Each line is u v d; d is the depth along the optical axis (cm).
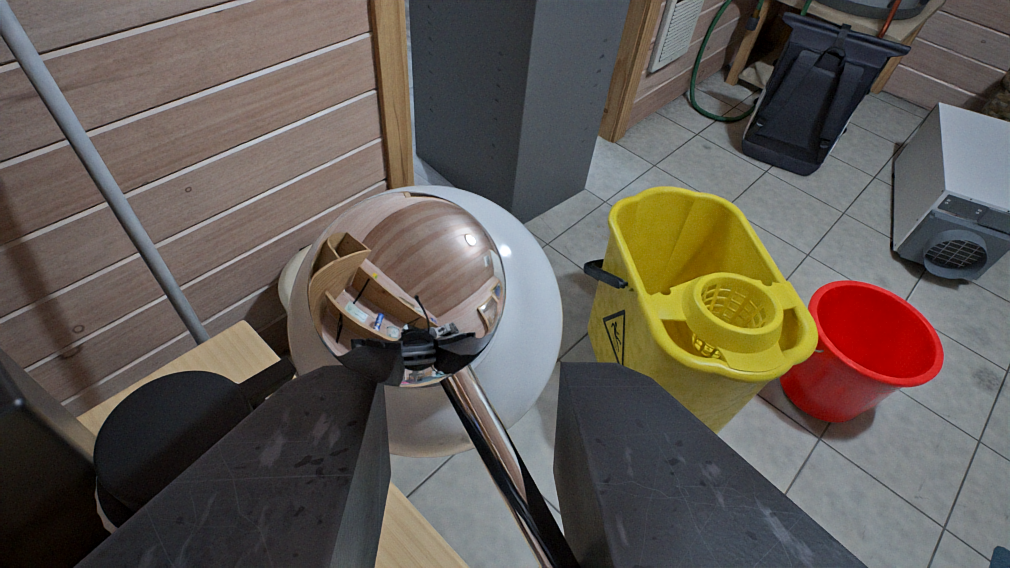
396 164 133.6
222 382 24.3
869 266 184.8
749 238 126.6
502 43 141.2
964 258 177.1
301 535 6.6
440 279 7.6
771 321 104.7
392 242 7.6
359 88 114.7
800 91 192.8
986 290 182.0
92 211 90.0
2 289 86.8
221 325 124.5
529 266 14.9
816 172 215.9
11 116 75.1
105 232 93.4
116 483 21.3
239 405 23.7
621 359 130.7
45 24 72.1
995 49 226.1
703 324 105.0
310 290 7.8
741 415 145.2
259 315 131.4
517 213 177.4
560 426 10.1
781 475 135.5
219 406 23.6
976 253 174.5
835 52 182.7
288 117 106.4
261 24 92.5
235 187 106.8
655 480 7.5
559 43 140.5
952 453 143.1
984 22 224.2
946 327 170.3
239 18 89.4
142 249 81.2
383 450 10.0
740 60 244.5
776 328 103.1
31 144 78.6
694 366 102.2
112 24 77.4
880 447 142.5
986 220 167.9
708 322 104.1
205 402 23.7
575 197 195.1
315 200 123.5
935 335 131.9
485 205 15.3
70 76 77.3
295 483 7.3
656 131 224.9
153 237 100.3
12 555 26.8
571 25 139.4
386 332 7.5
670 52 205.2
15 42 62.4
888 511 131.9
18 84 73.7
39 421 24.0
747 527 6.8
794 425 144.6
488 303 7.9
